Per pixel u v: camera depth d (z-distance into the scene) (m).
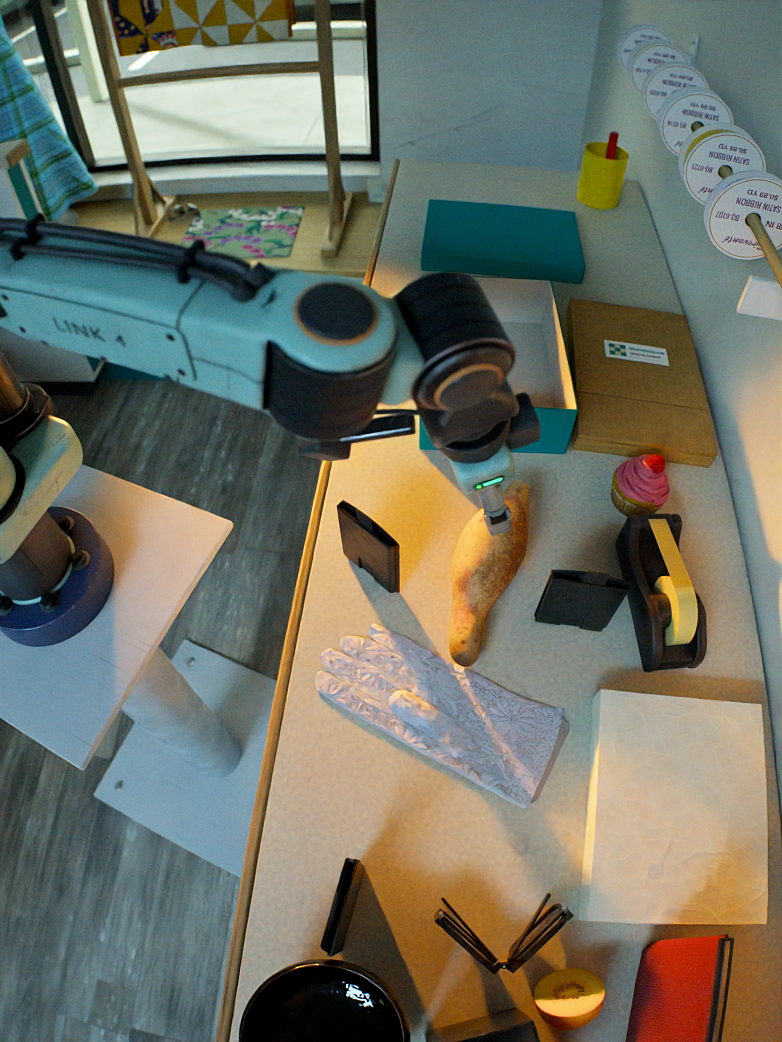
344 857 0.510
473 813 0.529
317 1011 0.430
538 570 0.657
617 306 0.848
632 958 0.455
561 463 0.732
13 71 1.391
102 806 1.376
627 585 0.548
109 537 0.775
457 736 0.563
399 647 0.612
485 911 0.484
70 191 1.728
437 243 0.930
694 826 0.486
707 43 0.724
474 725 0.570
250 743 1.452
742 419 0.693
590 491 0.710
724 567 0.654
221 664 1.559
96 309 0.242
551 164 1.795
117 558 0.758
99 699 0.661
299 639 0.620
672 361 0.787
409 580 0.654
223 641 1.607
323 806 0.534
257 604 1.663
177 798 1.379
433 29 1.482
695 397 0.752
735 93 0.659
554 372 0.787
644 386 0.761
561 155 1.764
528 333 0.853
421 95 1.658
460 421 0.305
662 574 0.627
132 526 0.783
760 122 0.603
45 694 0.663
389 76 1.616
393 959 0.464
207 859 1.306
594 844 0.483
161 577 0.743
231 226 1.852
